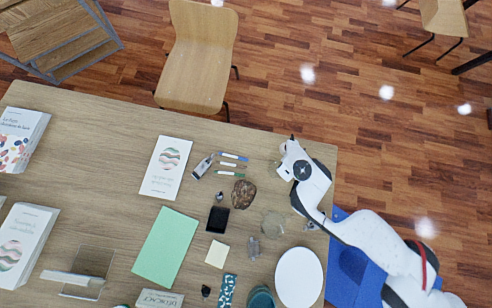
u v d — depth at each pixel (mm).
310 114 2359
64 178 1338
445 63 2753
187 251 1289
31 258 1173
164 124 1498
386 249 937
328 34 2703
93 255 1237
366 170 2236
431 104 2552
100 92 2198
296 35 2649
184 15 1822
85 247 1245
